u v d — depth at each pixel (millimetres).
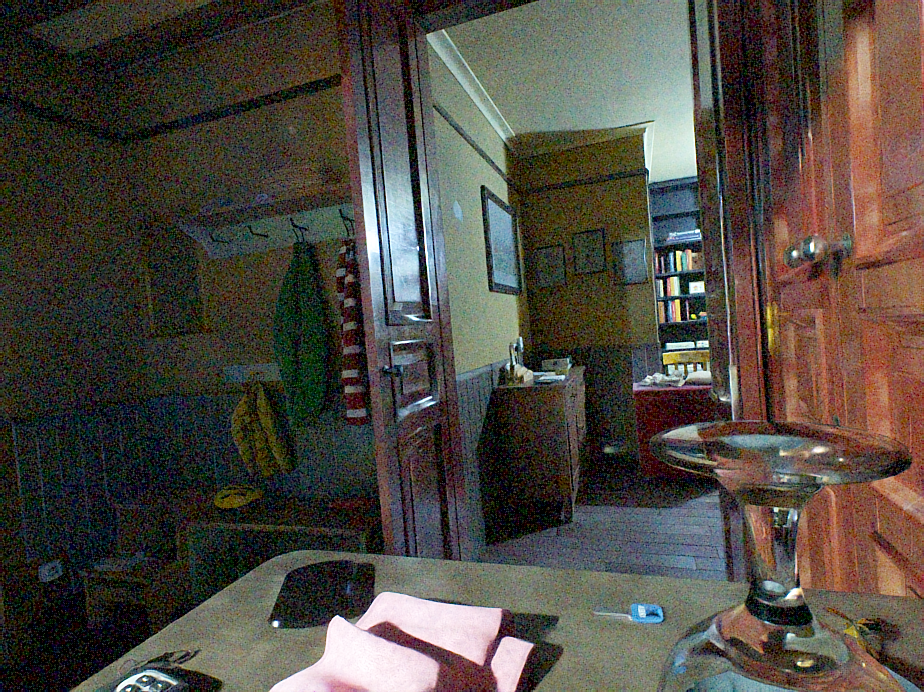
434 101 2386
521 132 3746
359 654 317
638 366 3936
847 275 725
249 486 2198
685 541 2532
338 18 1478
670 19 2481
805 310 908
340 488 2239
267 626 404
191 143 2412
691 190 5536
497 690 303
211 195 2392
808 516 999
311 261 2207
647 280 3873
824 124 770
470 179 2907
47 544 2113
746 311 1177
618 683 308
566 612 388
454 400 2132
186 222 2232
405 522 1588
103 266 2418
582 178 4003
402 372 1525
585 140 3954
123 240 2521
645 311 3906
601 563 2376
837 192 739
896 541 641
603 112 3515
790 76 915
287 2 2019
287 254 2272
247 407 2226
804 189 897
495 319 3206
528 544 2647
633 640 348
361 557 516
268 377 2318
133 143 2531
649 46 2710
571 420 3104
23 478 2046
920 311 533
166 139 2460
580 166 4003
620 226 3931
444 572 468
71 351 2257
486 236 3105
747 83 1159
